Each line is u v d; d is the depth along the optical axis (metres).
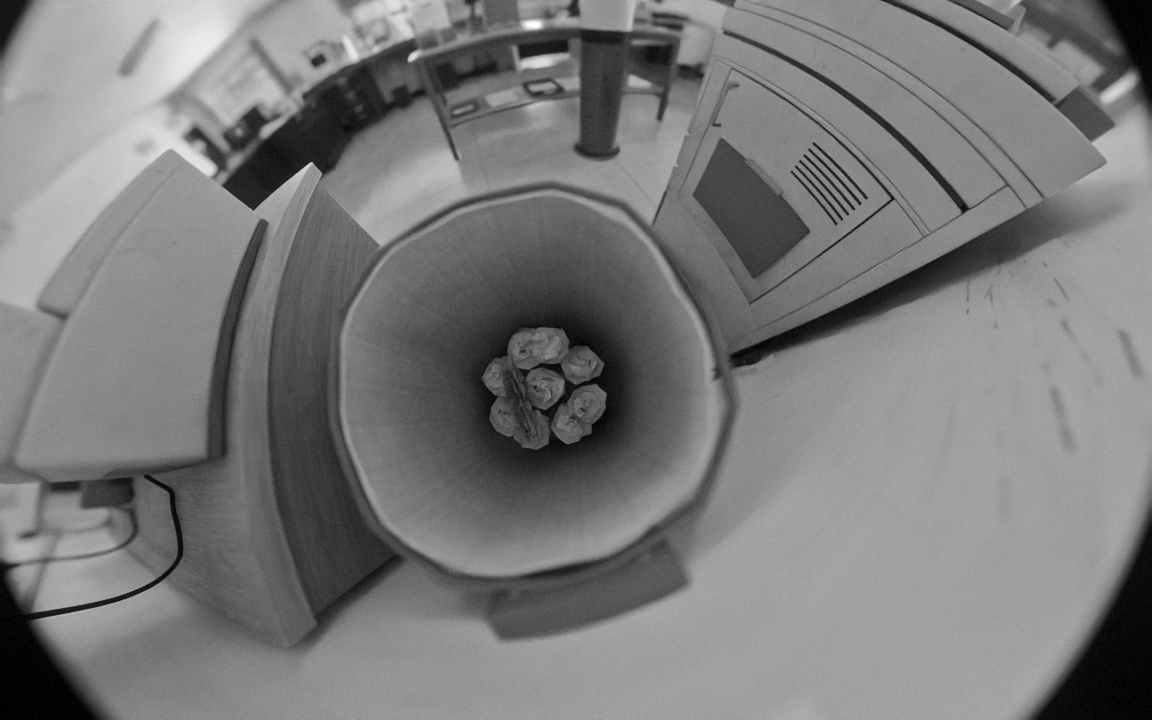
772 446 0.187
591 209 0.213
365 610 0.079
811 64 0.157
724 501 0.153
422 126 1.690
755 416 0.288
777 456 0.165
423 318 0.303
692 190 0.646
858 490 0.064
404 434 0.215
